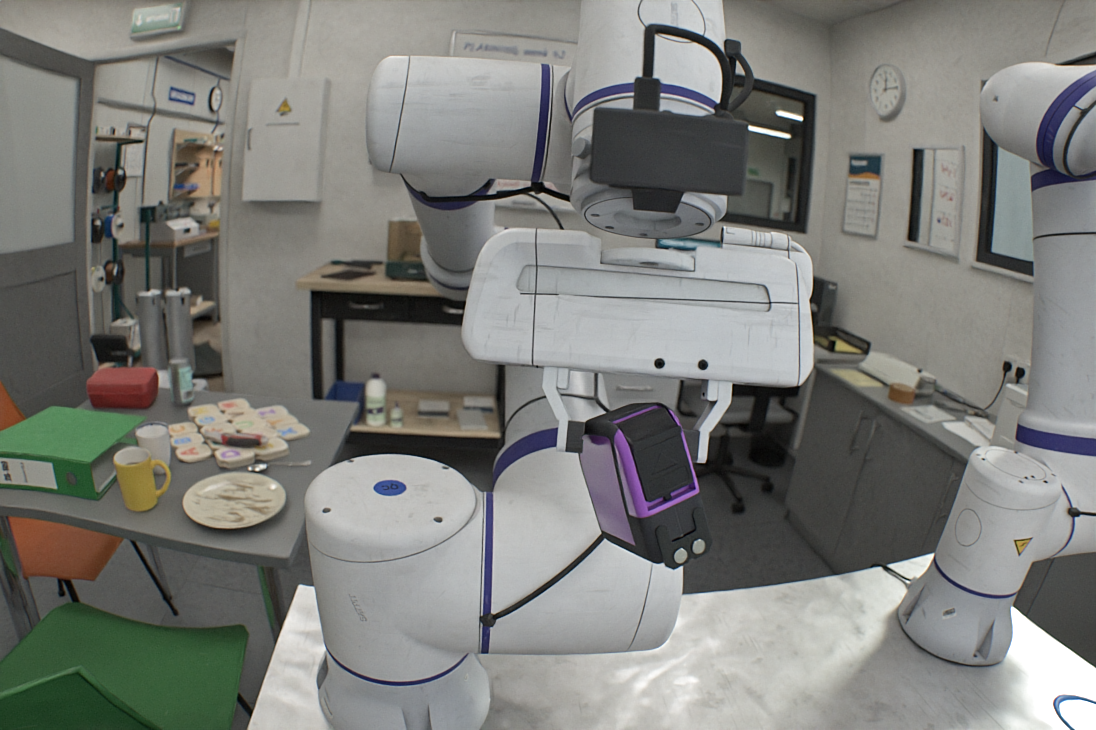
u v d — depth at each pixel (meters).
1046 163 0.543
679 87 0.296
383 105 0.404
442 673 0.487
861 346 2.590
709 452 3.149
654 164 0.229
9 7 2.225
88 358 2.738
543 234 0.315
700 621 0.738
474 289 0.320
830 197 3.034
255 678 1.287
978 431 1.526
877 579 0.808
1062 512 0.552
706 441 0.312
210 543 0.800
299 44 2.511
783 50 2.843
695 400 2.584
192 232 4.206
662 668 0.645
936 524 1.439
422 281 2.436
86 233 2.644
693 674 0.632
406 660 0.461
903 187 2.364
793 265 0.311
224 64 5.281
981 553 0.571
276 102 2.500
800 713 0.541
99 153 3.256
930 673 0.566
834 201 2.995
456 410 2.769
